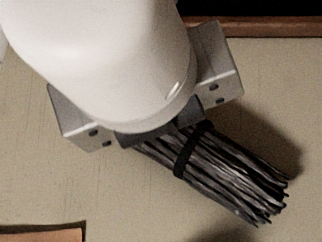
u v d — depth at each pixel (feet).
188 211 2.308
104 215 2.313
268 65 2.509
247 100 2.458
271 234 2.268
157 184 2.349
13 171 2.386
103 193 2.343
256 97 2.462
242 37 2.567
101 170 2.375
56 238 2.269
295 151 2.377
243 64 2.515
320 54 2.519
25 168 2.389
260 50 2.535
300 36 2.541
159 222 2.297
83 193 2.346
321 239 2.257
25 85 2.513
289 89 2.469
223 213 2.301
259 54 2.528
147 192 2.339
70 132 1.600
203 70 1.577
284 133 2.404
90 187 2.353
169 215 2.305
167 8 1.207
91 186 2.354
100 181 2.360
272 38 2.552
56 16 1.124
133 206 2.321
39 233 2.274
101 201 2.332
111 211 2.318
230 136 2.407
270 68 2.504
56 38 1.120
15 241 2.263
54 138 2.428
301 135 2.399
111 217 2.309
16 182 2.370
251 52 2.533
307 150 2.377
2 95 2.501
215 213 2.302
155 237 2.278
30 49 1.137
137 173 2.366
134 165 2.378
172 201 2.323
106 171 2.373
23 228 2.306
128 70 1.186
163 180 2.353
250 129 2.415
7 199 2.347
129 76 1.209
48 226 2.306
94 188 2.351
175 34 1.285
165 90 1.366
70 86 1.210
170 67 1.317
